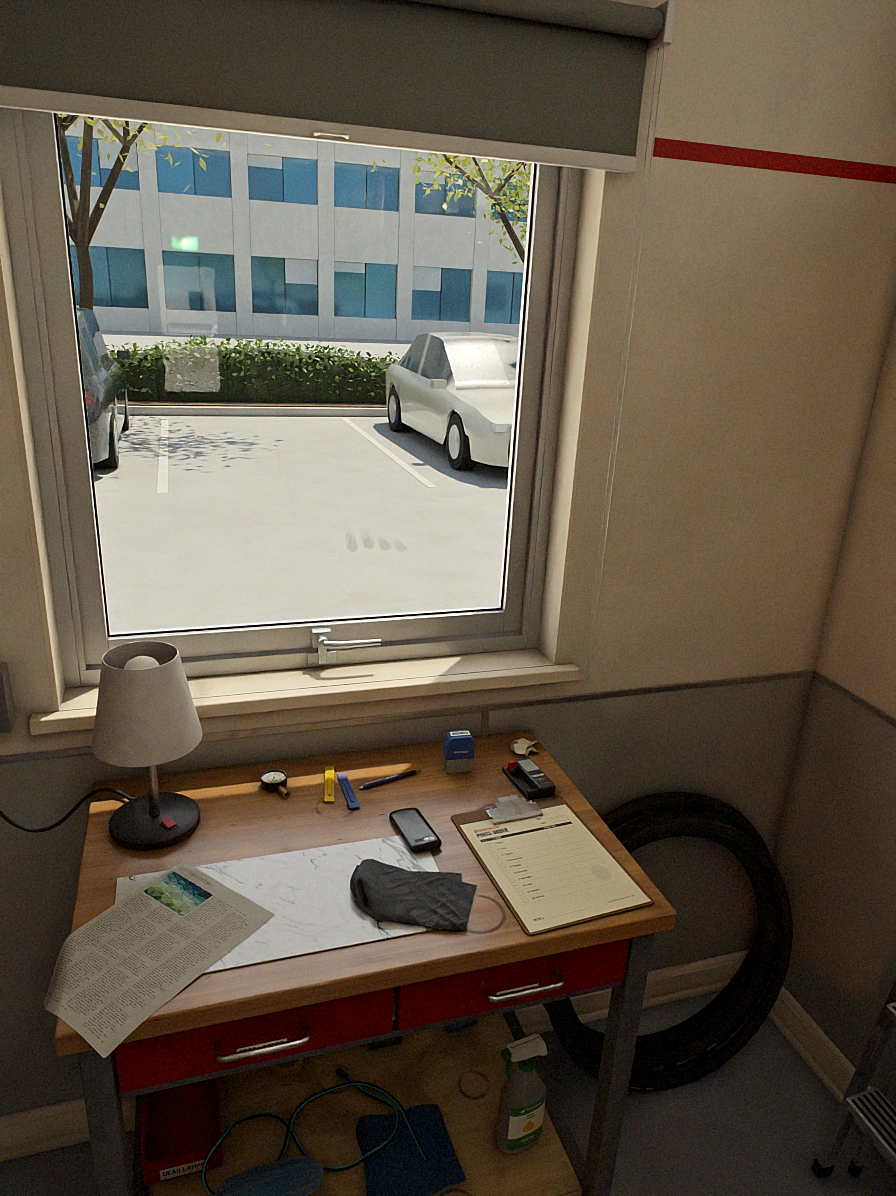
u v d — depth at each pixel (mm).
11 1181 1730
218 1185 1531
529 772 1612
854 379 1762
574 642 1779
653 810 1980
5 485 1336
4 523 1355
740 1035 2078
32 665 1448
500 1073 1781
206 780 1575
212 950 1168
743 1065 2082
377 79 1278
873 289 1699
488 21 1296
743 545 1826
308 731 1657
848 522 1886
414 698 1707
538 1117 1606
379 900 1255
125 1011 1067
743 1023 2091
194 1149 1590
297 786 1571
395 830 1457
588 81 1372
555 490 1723
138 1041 1094
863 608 1860
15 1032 1694
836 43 1496
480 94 1329
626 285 1535
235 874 1323
